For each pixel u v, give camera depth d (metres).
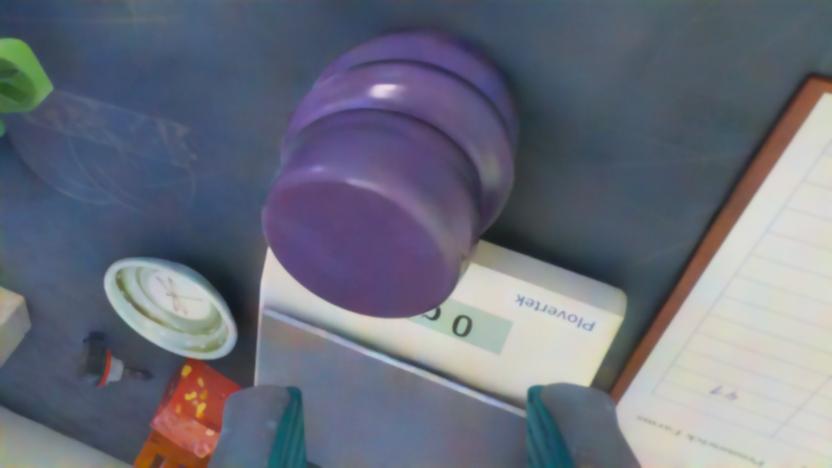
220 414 0.626
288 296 0.461
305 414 0.524
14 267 0.648
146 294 0.580
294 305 0.463
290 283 0.456
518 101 0.362
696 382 0.435
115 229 0.556
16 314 0.672
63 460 0.837
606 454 0.124
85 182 0.532
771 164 0.334
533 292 0.407
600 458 0.123
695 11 0.307
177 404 0.616
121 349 0.675
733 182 0.350
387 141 0.303
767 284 0.374
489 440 0.462
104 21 0.426
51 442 0.847
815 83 0.305
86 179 0.529
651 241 0.387
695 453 0.475
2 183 0.571
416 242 0.304
